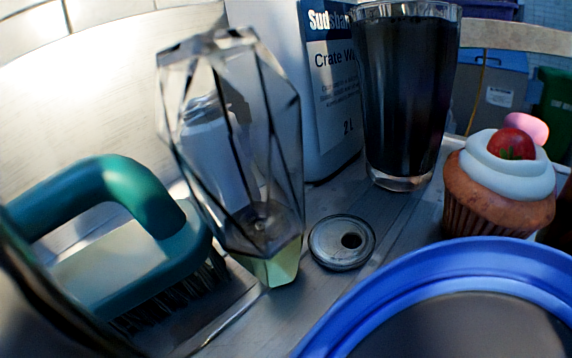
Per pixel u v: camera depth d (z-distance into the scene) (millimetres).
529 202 69
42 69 111
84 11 130
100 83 158
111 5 147
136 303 85
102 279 85
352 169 217
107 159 81
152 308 110
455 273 91
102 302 74
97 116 166
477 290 84
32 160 125
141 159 214
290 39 132
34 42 105
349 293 76
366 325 81
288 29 128
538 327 55
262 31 137
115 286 82
